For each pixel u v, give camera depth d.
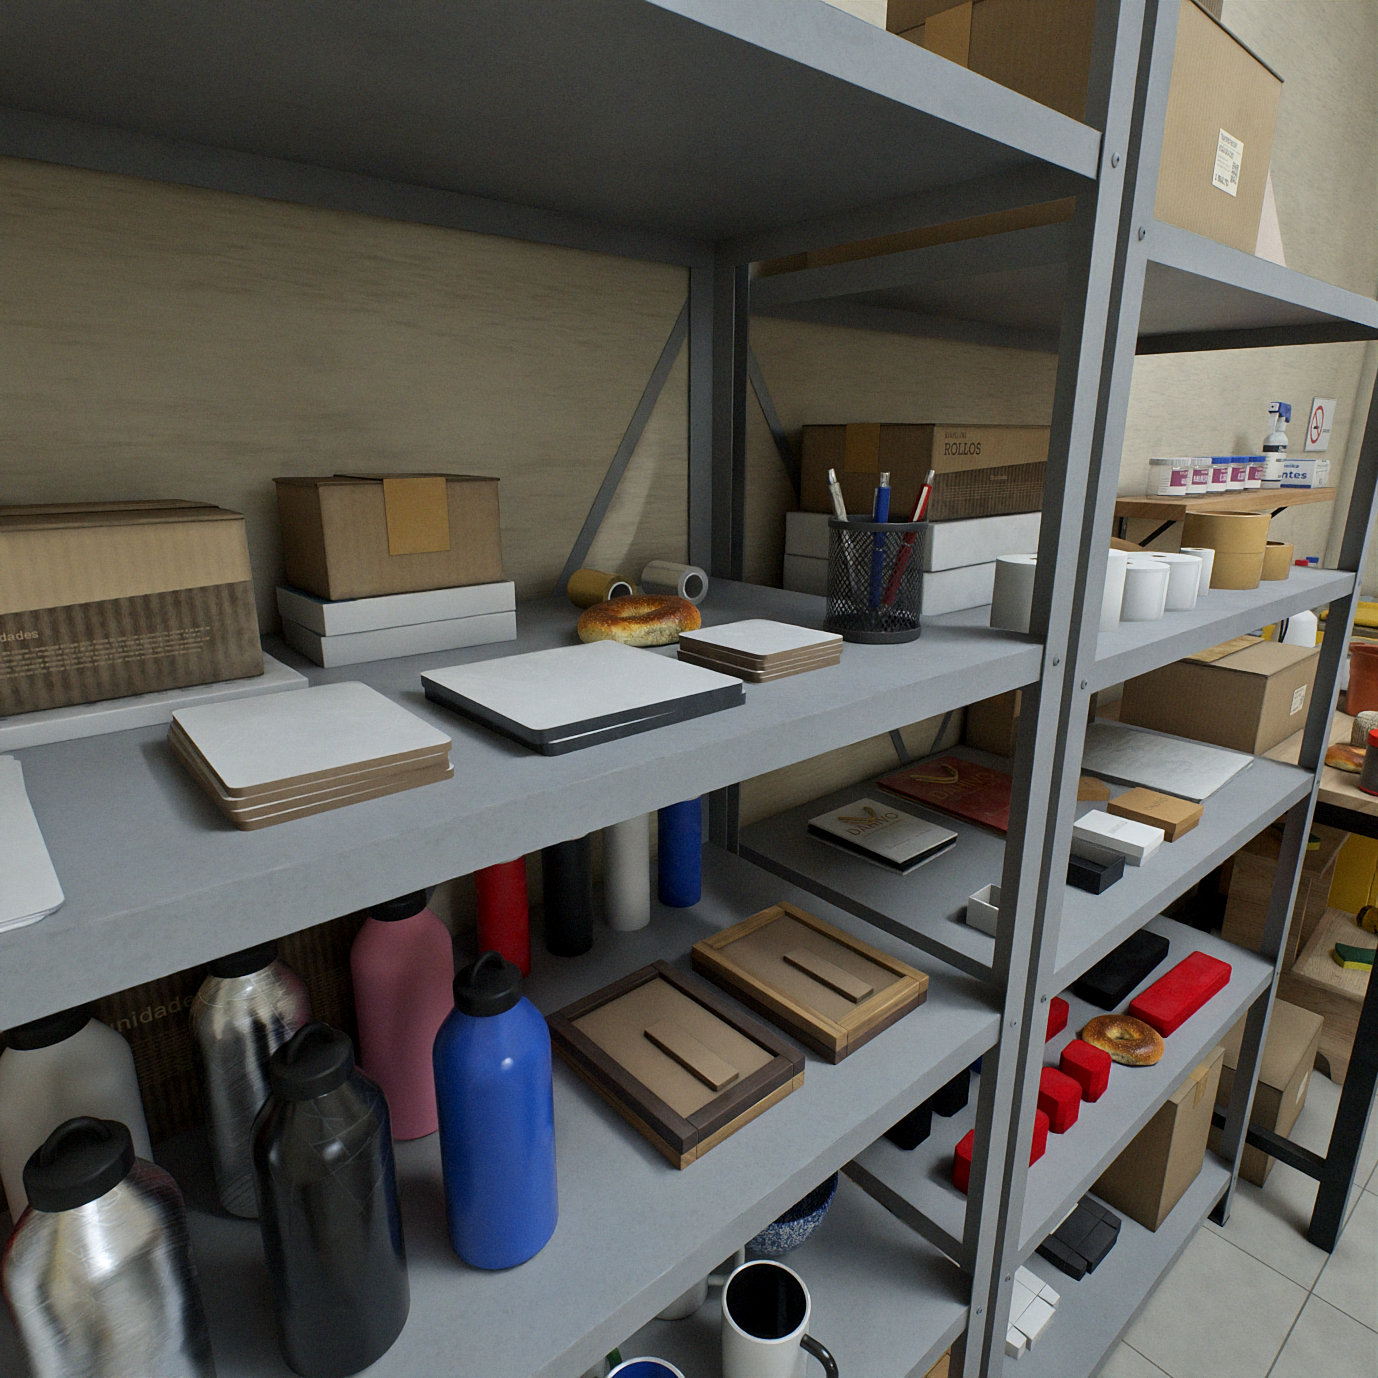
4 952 0.289
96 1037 0.518
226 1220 0.593
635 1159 0.644
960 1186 1.036
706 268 0.958
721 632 0.664
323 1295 0.471
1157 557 1.027
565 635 0.743
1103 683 0.804
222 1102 0.565
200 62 0.501
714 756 0.489
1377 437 1.278
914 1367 0.844
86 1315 0.390
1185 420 1.858
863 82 0.458
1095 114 0.646
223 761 0.398
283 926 0.349
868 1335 0.872
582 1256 0.567
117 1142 0.411
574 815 0.433
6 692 0.478
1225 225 0.908
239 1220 0.593
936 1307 0.900
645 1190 0.617
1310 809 1.404
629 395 0.935
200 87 0.537
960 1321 0.896
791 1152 0.650
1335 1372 1.371
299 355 0.718
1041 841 0.780
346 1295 0.477
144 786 0.421
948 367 1.286
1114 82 0.606
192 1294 0.437
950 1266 0.944
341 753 0.408
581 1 0.429
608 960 0.888
